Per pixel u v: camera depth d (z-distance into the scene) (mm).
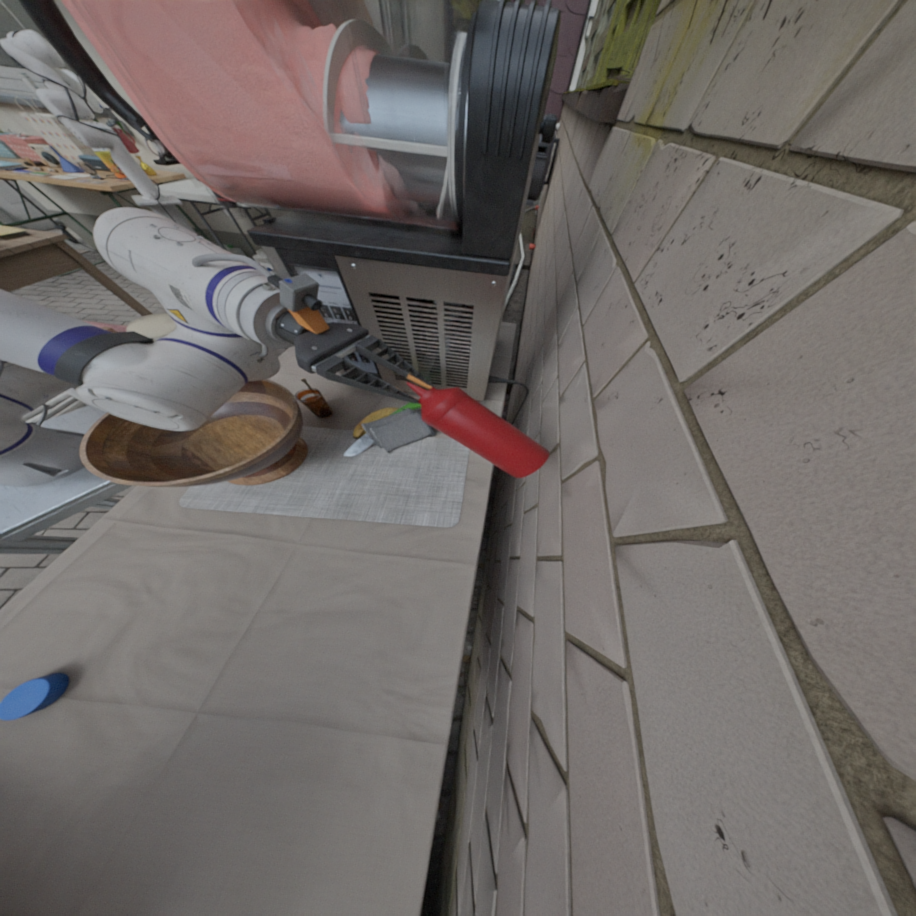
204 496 510
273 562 452
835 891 83
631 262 336
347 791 312
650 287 276
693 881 122
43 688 331
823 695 97
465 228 348
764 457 131
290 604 418
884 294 102
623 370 294
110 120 1713
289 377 732
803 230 137
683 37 332
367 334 355
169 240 258
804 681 102
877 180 114
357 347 342
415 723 349
